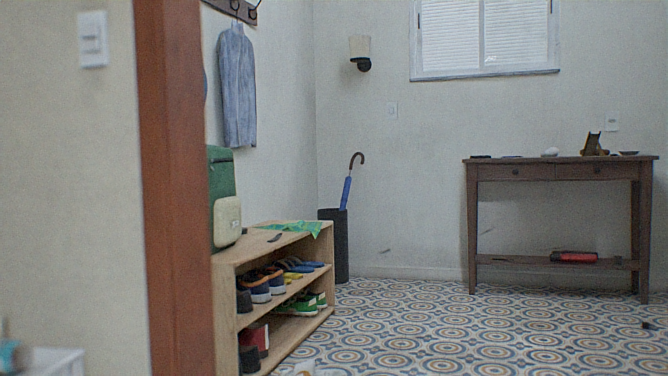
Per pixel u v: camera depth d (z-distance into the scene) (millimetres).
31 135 1257
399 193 3585
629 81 3123
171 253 1162
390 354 2292
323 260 2859
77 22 1185
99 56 1173
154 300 1170
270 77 3007
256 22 2797
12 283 1309
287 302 2704
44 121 1242
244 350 2089
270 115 3007
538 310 2856
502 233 3401
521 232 3366
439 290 3307
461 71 3518
